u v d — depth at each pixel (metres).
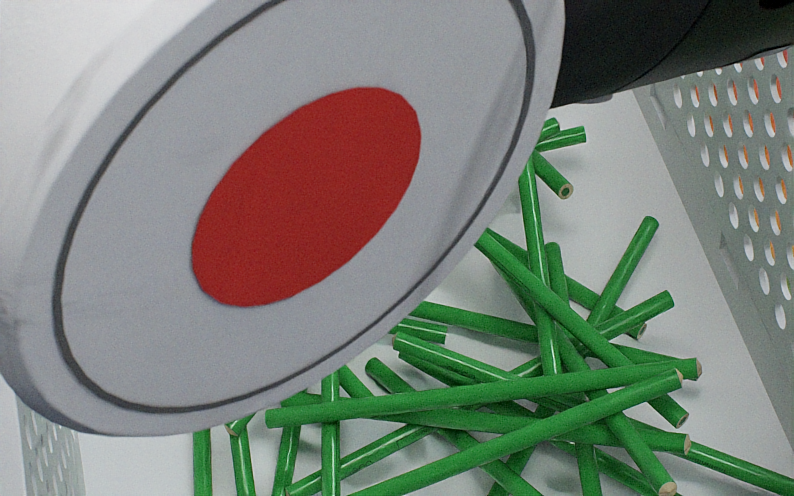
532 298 0.688
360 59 0.154
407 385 0.715
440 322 0.740
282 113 0.152
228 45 0.142
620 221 0.783
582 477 0.664
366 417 0.679
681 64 0.239
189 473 0.707
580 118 0.824
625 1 0.210
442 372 0.707
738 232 0.717
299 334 0.179
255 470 0.707
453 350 0.741
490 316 0.732
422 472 0.649
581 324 0.675
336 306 0.180
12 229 0.143
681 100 0.781
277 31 0.145
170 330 0.164
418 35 0.157
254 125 0.151
